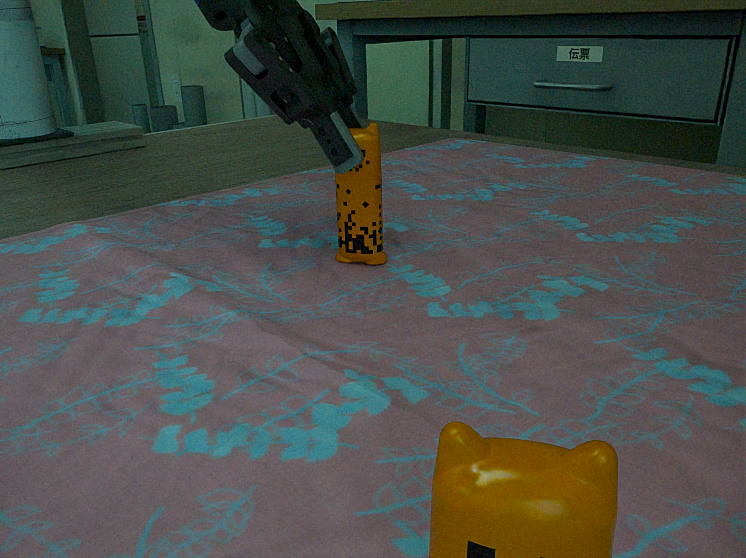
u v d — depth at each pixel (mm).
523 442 115
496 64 1064
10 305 417
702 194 622
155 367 337
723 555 212
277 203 630
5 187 724
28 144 826
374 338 361
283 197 651
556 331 364
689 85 863
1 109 800
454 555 112
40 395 315
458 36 1538
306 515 234
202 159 843
